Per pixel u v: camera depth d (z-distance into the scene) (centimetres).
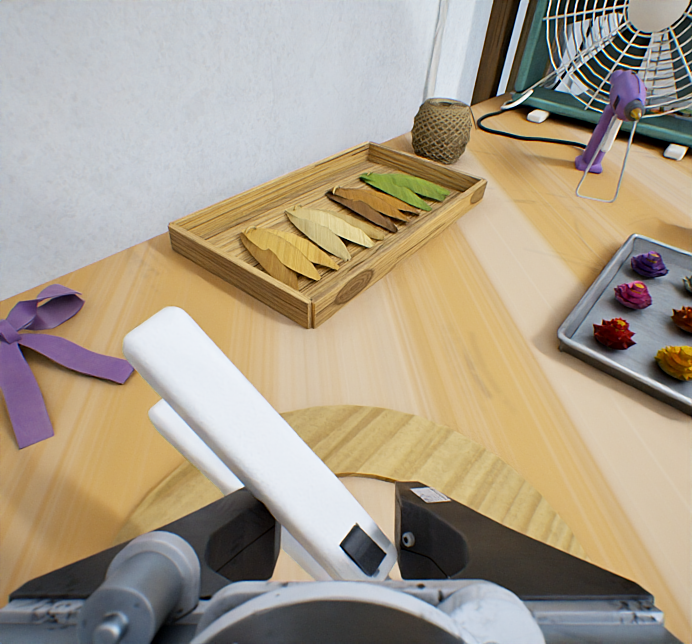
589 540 26.8
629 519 27.9
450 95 99.0
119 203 50.8
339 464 29.1
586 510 28.2
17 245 44.3
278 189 56.0
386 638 5.1
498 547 10.8
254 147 62.5
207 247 43.1
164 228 57.1
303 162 72.1
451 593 6.7
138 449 29.6
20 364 33.4
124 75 45.0
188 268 45.3
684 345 40.4
